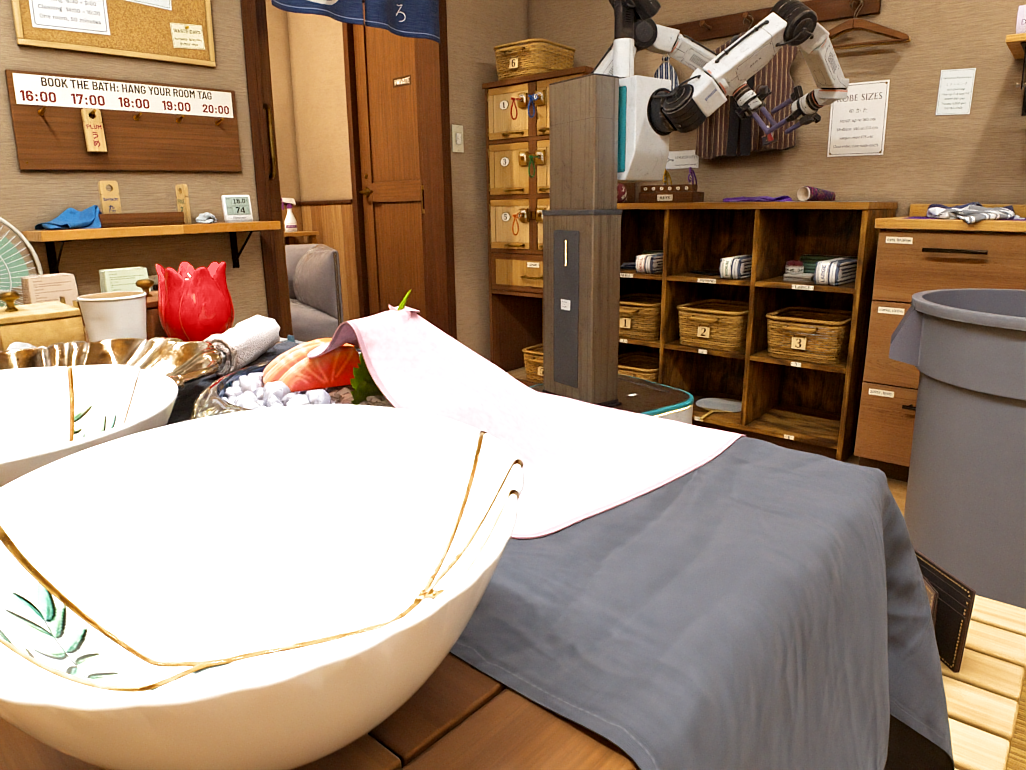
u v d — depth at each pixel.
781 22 1.830
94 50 1.930
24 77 1.810
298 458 0.307
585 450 0.447
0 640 0.180
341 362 0.442
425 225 3.186
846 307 2.590
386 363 0.405
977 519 1.331
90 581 0.236
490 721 0.215
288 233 3.922
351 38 3.697
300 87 4.061
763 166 2.709
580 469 0.417
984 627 0.735
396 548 0.281
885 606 0.356
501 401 0.429
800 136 2.592
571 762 0.198
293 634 0.246
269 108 2.426
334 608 0.263
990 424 1.281
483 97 3.166
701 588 0.286
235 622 0.254
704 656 0.241
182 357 0.620
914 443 1.511
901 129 2.360
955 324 1.310
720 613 0.266
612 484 0.396
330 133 3.954
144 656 0.229
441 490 0.280
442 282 3.186
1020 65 2.093
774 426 2.541
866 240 2.162
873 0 2.315
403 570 0.272
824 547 0.322
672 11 2.822
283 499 0.300
